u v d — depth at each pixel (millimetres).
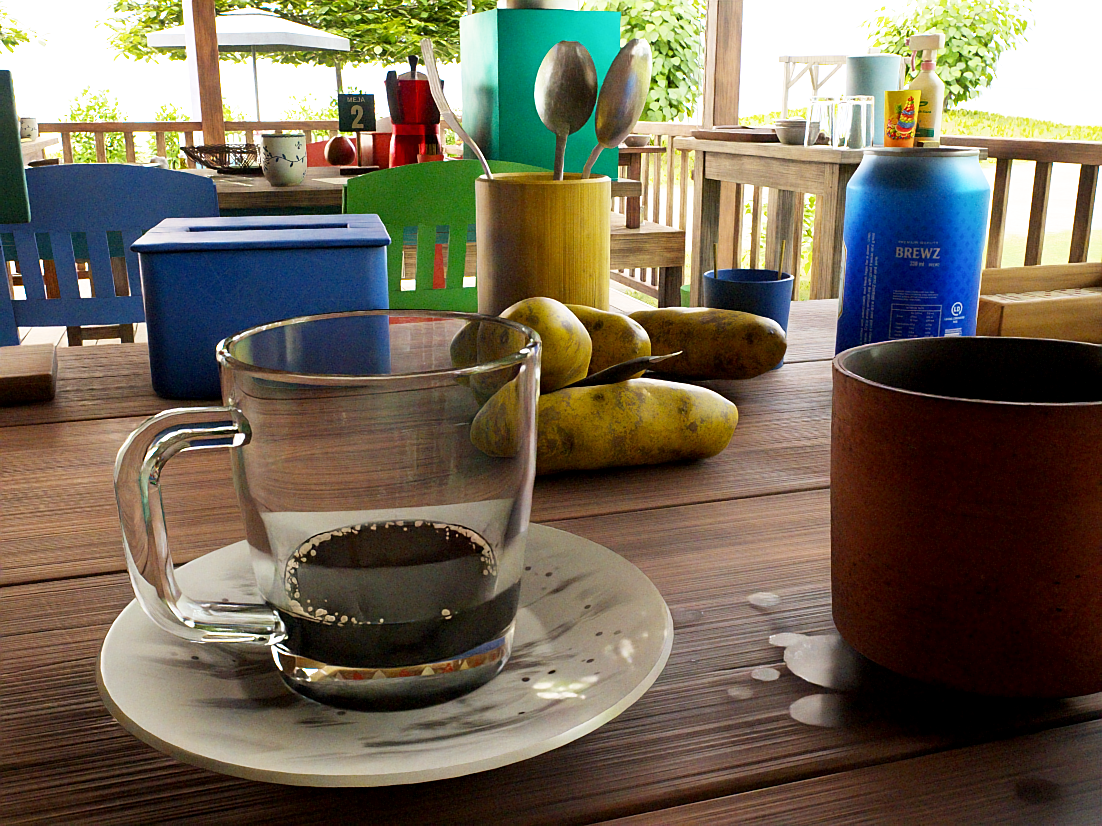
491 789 237
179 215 1643
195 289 528
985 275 760
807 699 270
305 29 14643
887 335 515
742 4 3711
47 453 465
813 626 310
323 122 5128
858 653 293
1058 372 300
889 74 2621
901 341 308
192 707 244
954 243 499
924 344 309
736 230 3781
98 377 592
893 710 265
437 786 238
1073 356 296
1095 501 238
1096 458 236
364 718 249
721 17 3701
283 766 215
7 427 502
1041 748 252
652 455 431
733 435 487
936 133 2508
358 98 2209
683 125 4071
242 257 529
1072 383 297
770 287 585
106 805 232
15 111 538
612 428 420
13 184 545
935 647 257
